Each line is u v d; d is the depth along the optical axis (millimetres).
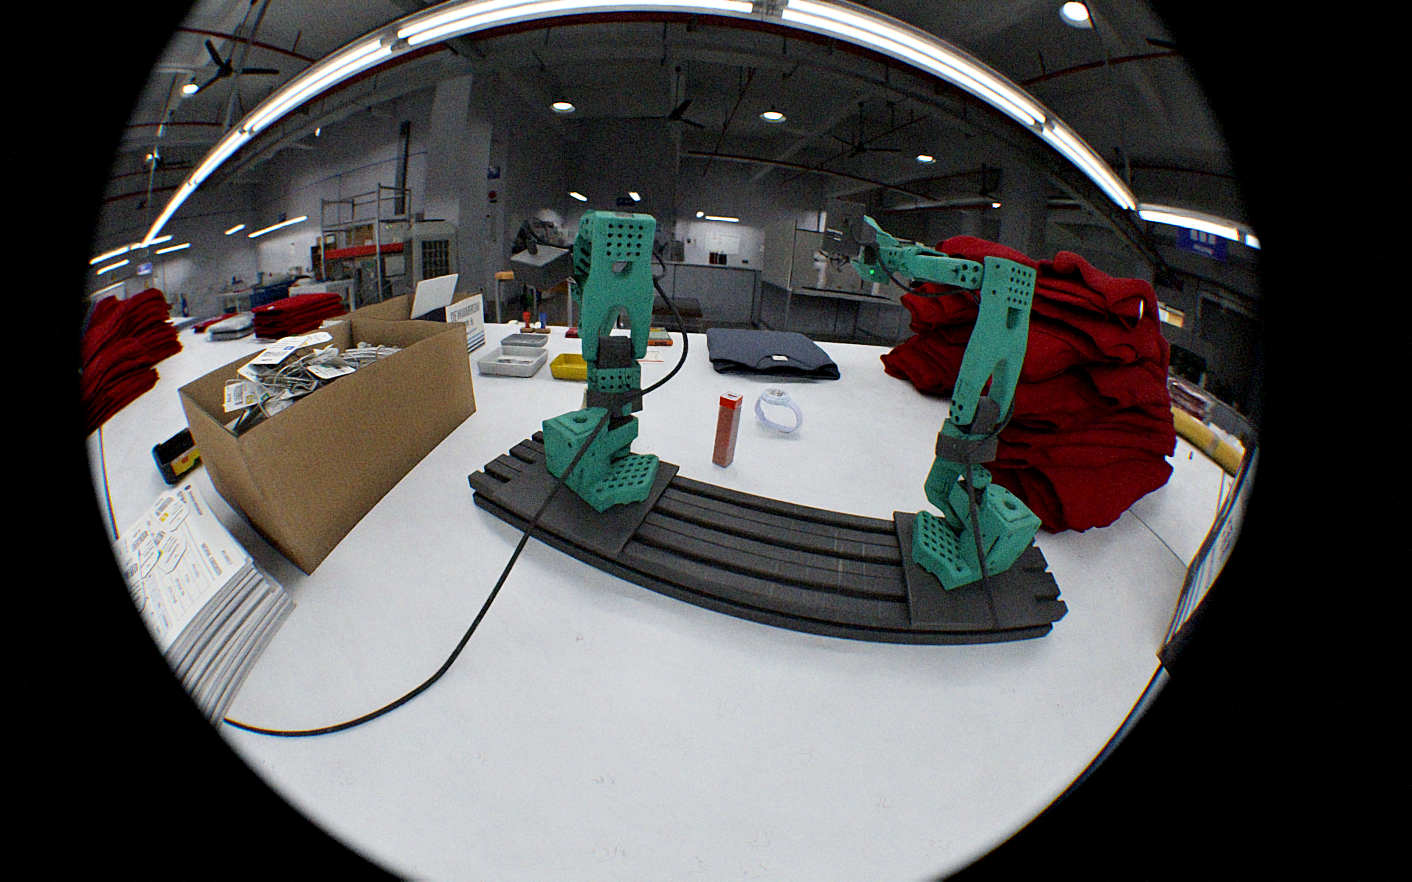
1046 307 310
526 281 394
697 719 146
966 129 3351
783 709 149
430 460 381
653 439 496
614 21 2635
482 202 4377
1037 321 338
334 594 162
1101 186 803
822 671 174
